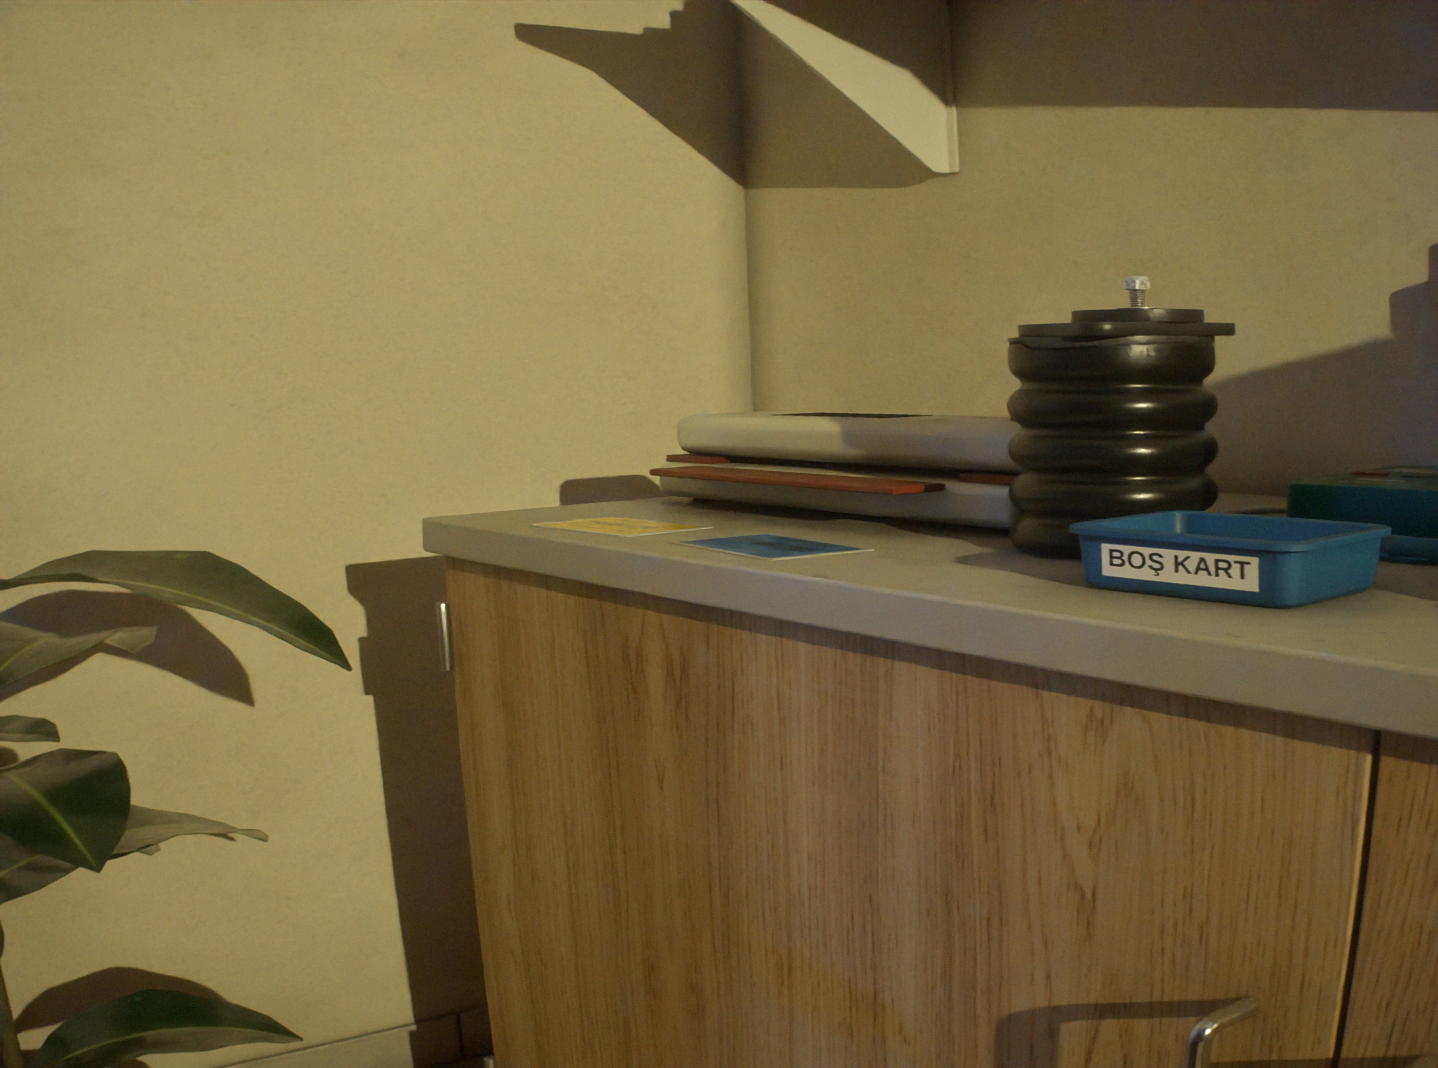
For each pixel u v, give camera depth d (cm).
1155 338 74.0
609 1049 99.0
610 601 90.6
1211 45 107.5
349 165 131.0
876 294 141.4
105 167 118.9
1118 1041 62.5
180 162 122.5
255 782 133.0
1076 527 66.9
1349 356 103.1
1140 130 114.3
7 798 80.4
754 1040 84.9
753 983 84.2
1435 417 98.3
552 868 101.3
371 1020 141.7
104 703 124.5
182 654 128.0
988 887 68.0
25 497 118.9
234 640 130.6
